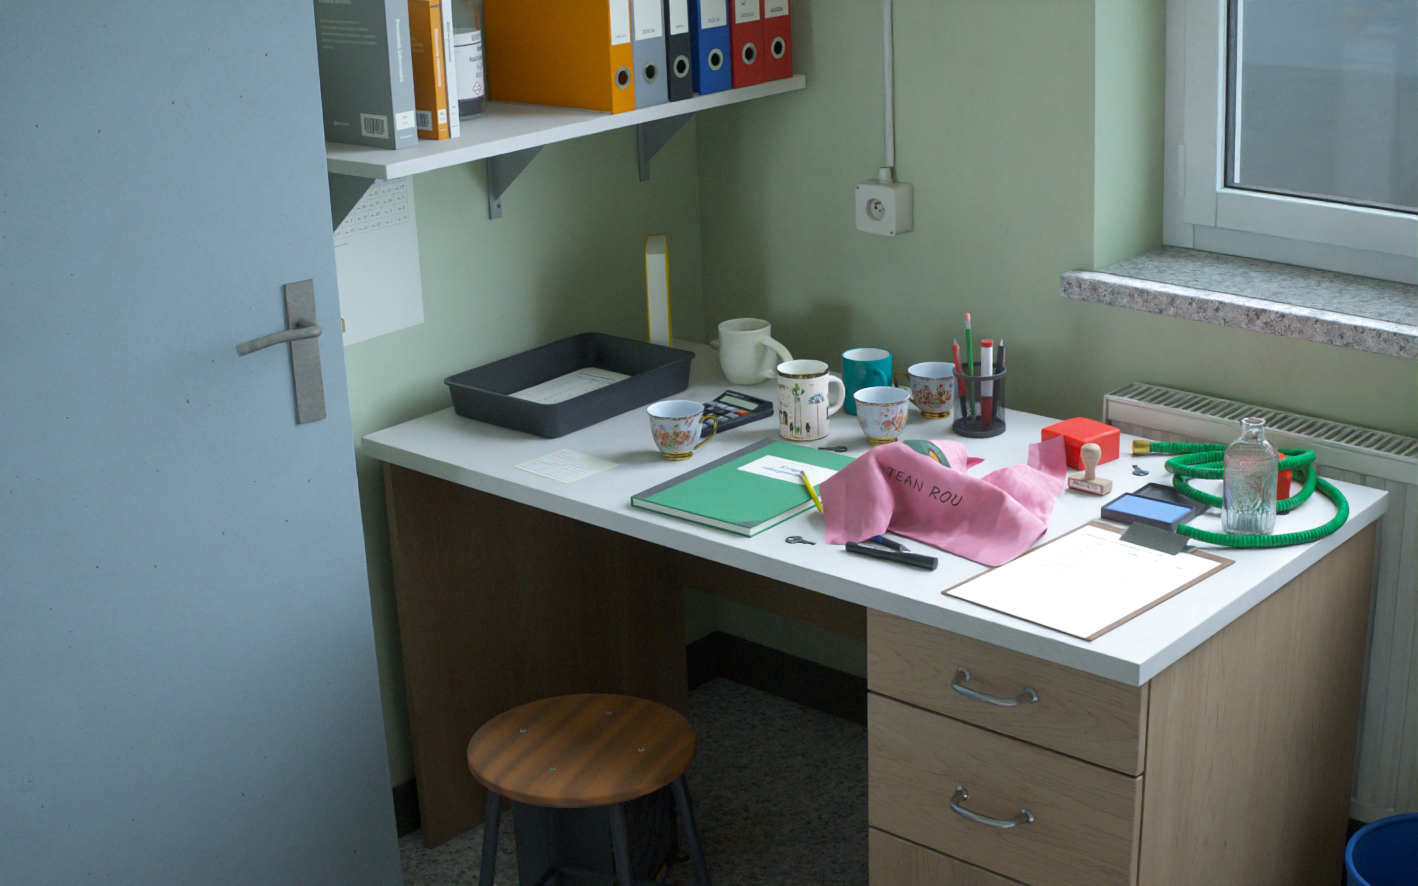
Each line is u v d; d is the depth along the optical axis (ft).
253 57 8.390
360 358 10.433
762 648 12.830
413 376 10.733
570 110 10.270
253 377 8.783
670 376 10.688
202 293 8.535
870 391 9.933
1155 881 7.955
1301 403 9.733
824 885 10.645
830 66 11.164
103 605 8.621
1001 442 9.817
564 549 11.496
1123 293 10.085
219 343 8.643
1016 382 10.910
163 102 8.203
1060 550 8.426
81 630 8.587
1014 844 8.158
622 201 11.654
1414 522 9.034
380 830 9.797
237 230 8.557
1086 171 10.218
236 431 8.800
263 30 8.384
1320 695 8.880
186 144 8.314
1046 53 10.175
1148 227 10.712
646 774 8.718
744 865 10.882
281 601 9.151
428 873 10.920
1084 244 10.355
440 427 10.417
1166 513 8.683
